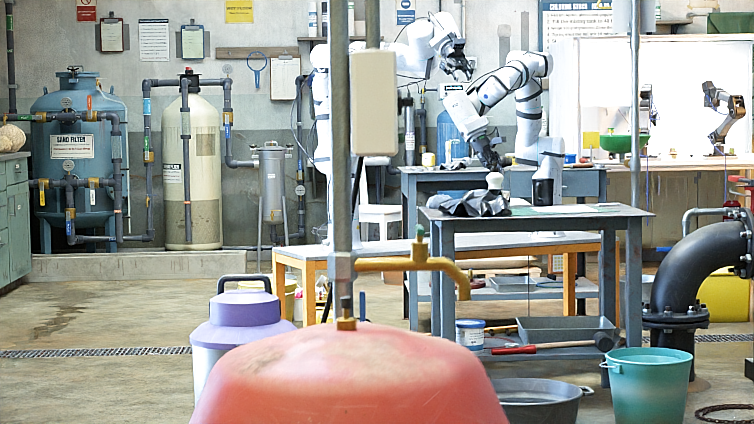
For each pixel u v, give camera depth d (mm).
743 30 9579
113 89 9235
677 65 8992
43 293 8148
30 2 9528
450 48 4927
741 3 9724
